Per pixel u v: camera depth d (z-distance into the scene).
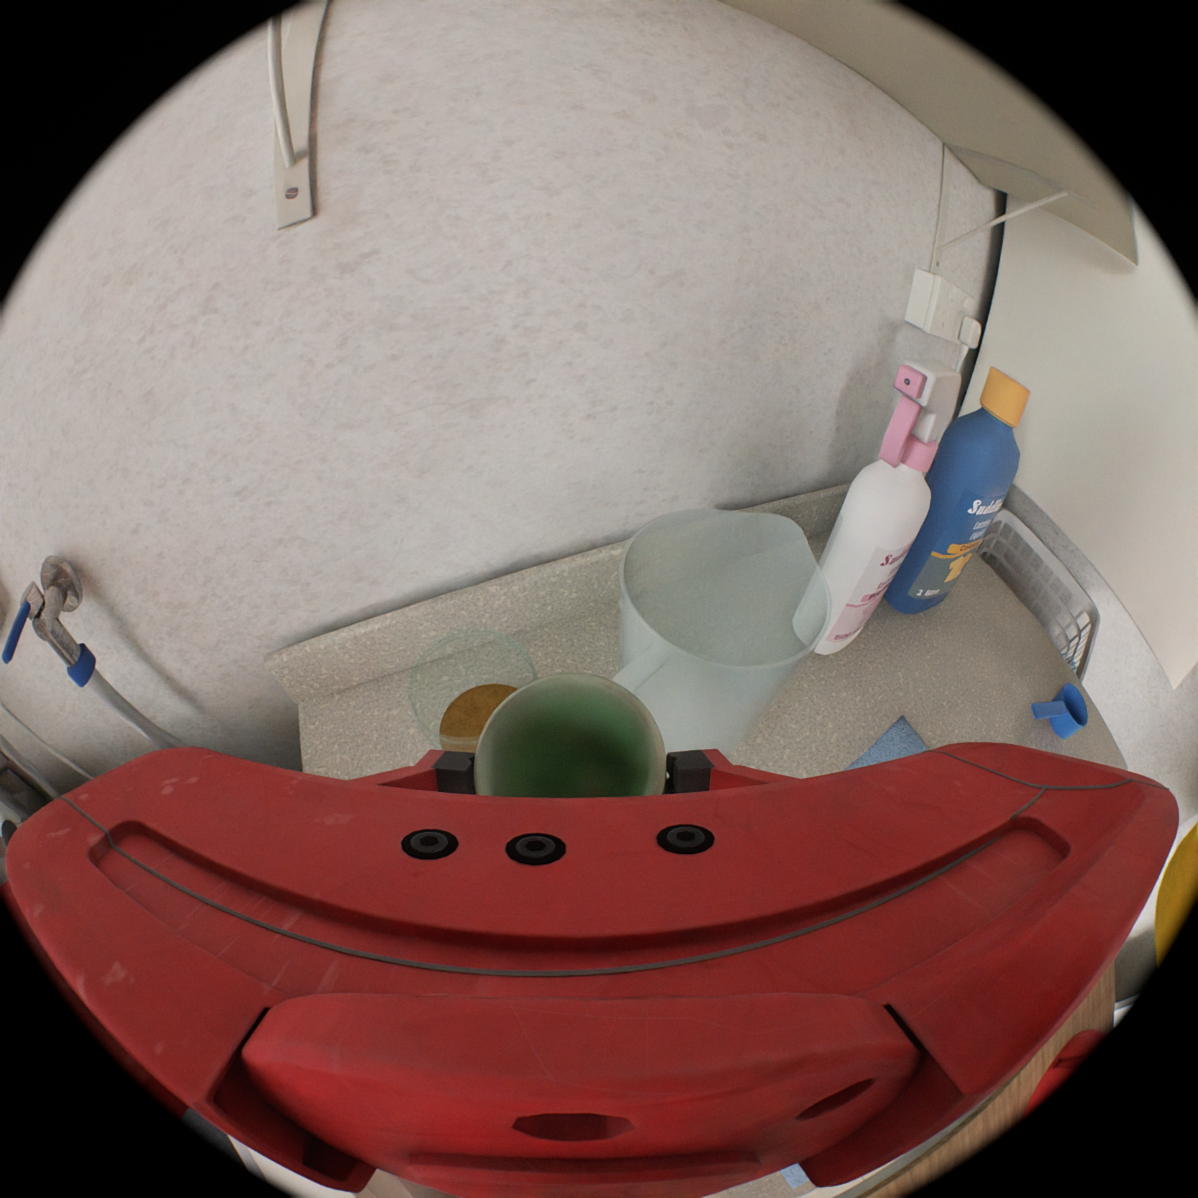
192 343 0.129
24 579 0.099
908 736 0.302
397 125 0.100
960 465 0.274
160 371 0.124
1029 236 0.181
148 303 0.092
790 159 0.172
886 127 0.138
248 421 0.181
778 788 0.070
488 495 0.300
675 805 0.067
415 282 0.178
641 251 0.212
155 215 0.055
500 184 0.152
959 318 0.289
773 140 0.158
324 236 0.133
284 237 0.121
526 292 0.209
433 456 0.261
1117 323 0.125
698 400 0.314
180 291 0.102
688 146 0.158
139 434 0.137
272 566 0.251
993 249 0.259
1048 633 0.759
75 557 0.138
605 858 0.052
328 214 0.125
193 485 0.182
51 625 0.114
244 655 0.284
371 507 0.264
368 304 0.175
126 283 0.071
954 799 0.052
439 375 0.225
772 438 0.375
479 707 0.304
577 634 0.376
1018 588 0.847
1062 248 0.142
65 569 0.131
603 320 0.240
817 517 0.450
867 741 0.304
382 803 0.062
